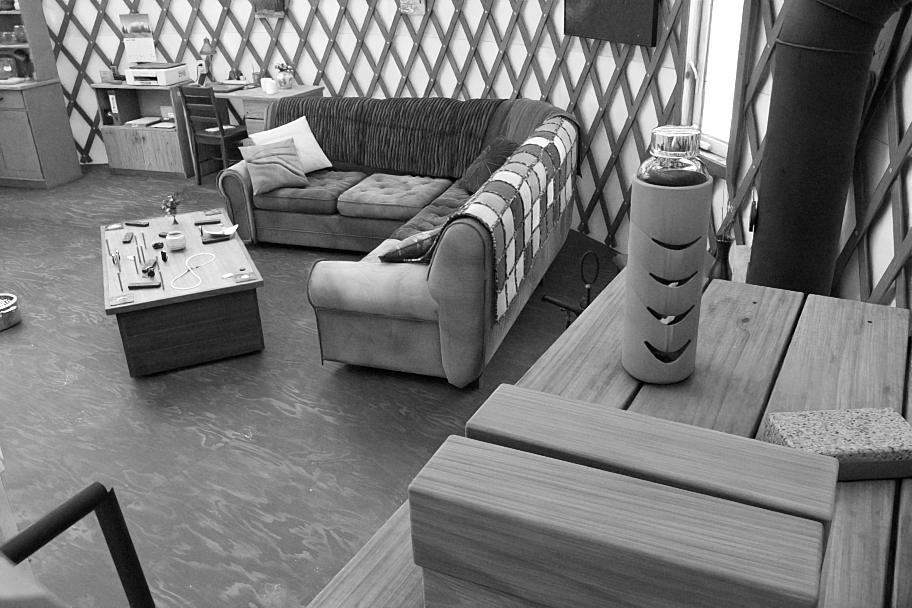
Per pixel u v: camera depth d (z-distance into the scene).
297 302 4.519
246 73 7.171
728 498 0.441
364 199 4.920
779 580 0.377
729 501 0.432
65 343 4.142
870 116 2.636
